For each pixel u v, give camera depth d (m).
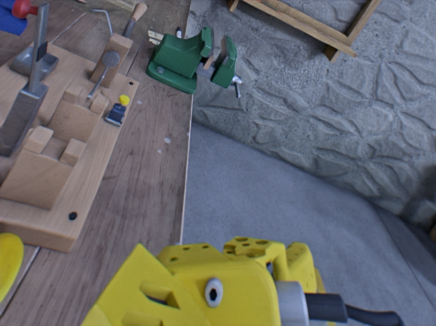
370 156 2.484
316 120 2.388
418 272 2.229
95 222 0.447
